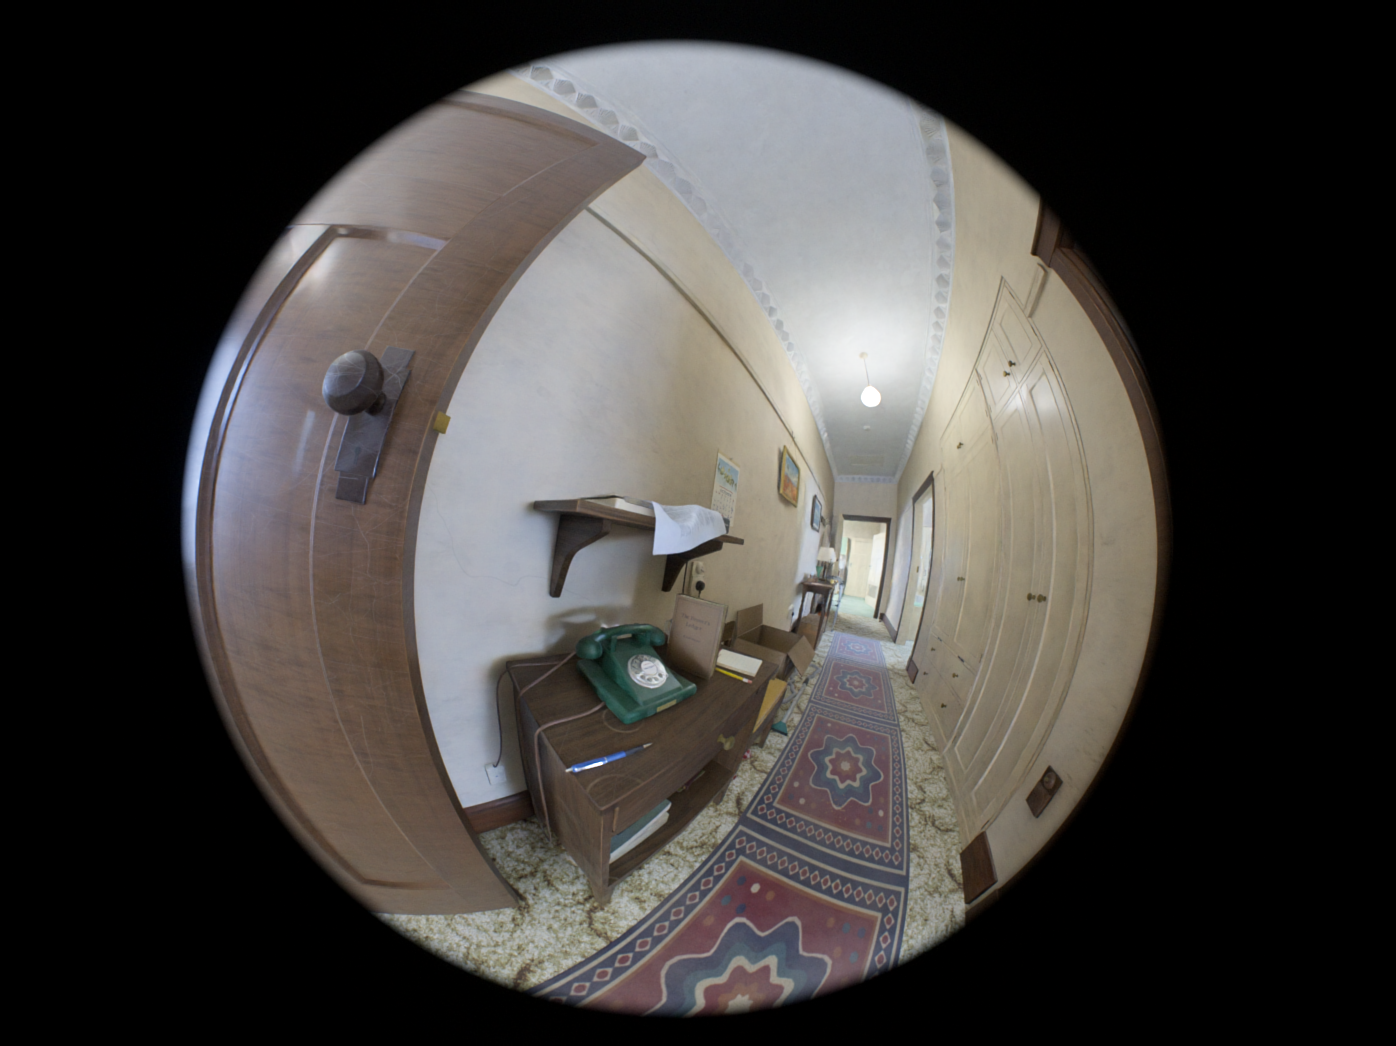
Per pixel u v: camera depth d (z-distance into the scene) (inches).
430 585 13.04
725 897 8.30
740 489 48.11
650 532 30.57
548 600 21.03
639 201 19.38
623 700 14.56
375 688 4.24
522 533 18.88
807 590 97.60
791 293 49.74
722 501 42.56
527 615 19.42
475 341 6.90
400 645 5.29
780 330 63.67
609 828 7.60
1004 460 23.09
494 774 14.03
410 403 5.25
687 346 32.43
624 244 20.40
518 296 14.17
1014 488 20.74
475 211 3.78
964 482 42.66
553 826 11.63
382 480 4.97
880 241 23.20
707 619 22.31
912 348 49.93
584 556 23.83
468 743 13.48
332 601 3.56
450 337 5.61
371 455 4.49
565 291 17.29
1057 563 9.84
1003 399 19.68
